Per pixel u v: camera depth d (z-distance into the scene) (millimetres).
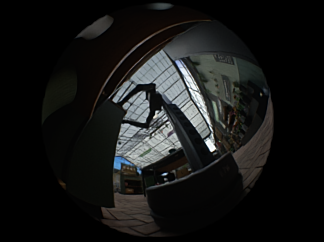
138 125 877
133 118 7004
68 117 184
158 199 122
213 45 266
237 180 61
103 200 104
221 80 1708
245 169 124
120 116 607
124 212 163
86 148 222
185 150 438
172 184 136
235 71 805
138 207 330
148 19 72
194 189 100
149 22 86
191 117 9378
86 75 160
